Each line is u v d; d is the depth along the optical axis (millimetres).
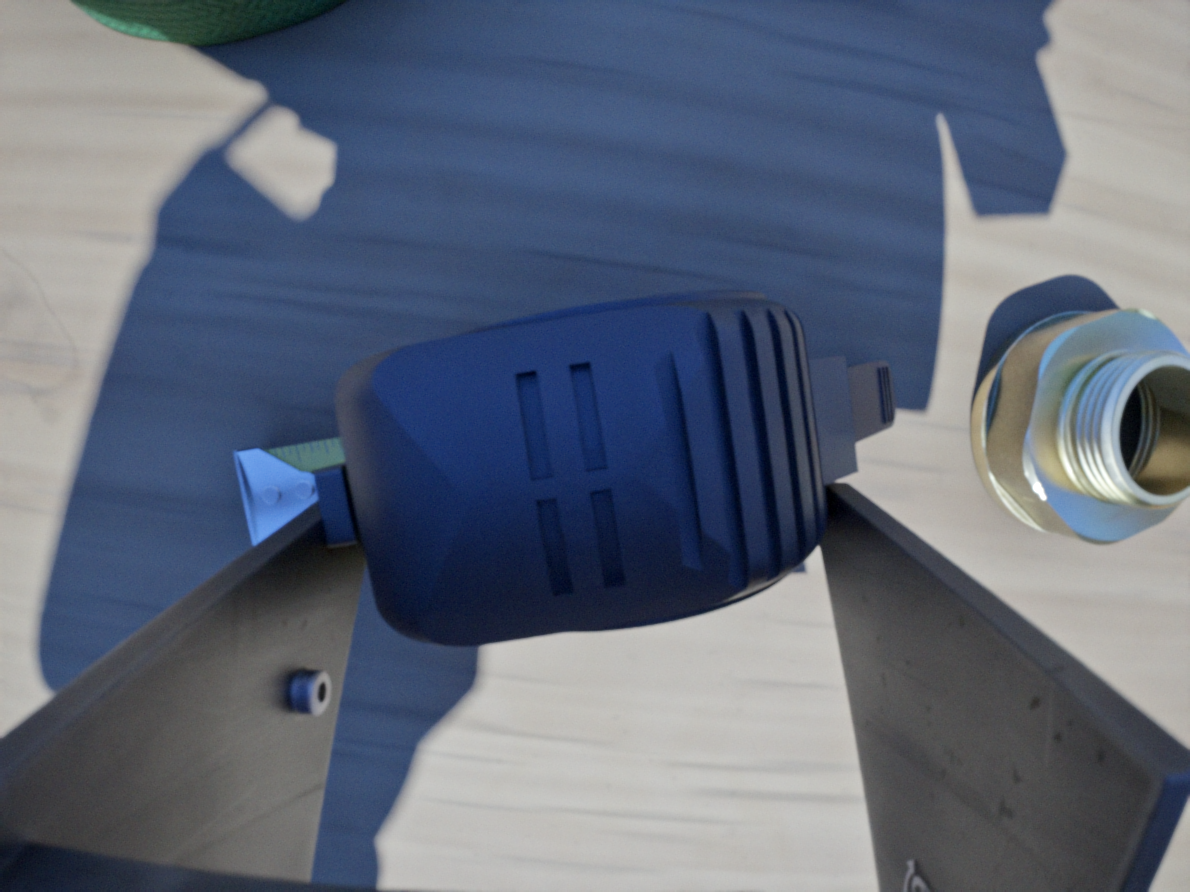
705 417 76
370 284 136
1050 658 50
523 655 145
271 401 137
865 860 154
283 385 137
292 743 77
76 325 133
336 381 137
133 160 130
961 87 136
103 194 131
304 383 137
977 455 143
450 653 144
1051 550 148
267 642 72
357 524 91
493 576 77
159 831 50
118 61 128
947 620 65
